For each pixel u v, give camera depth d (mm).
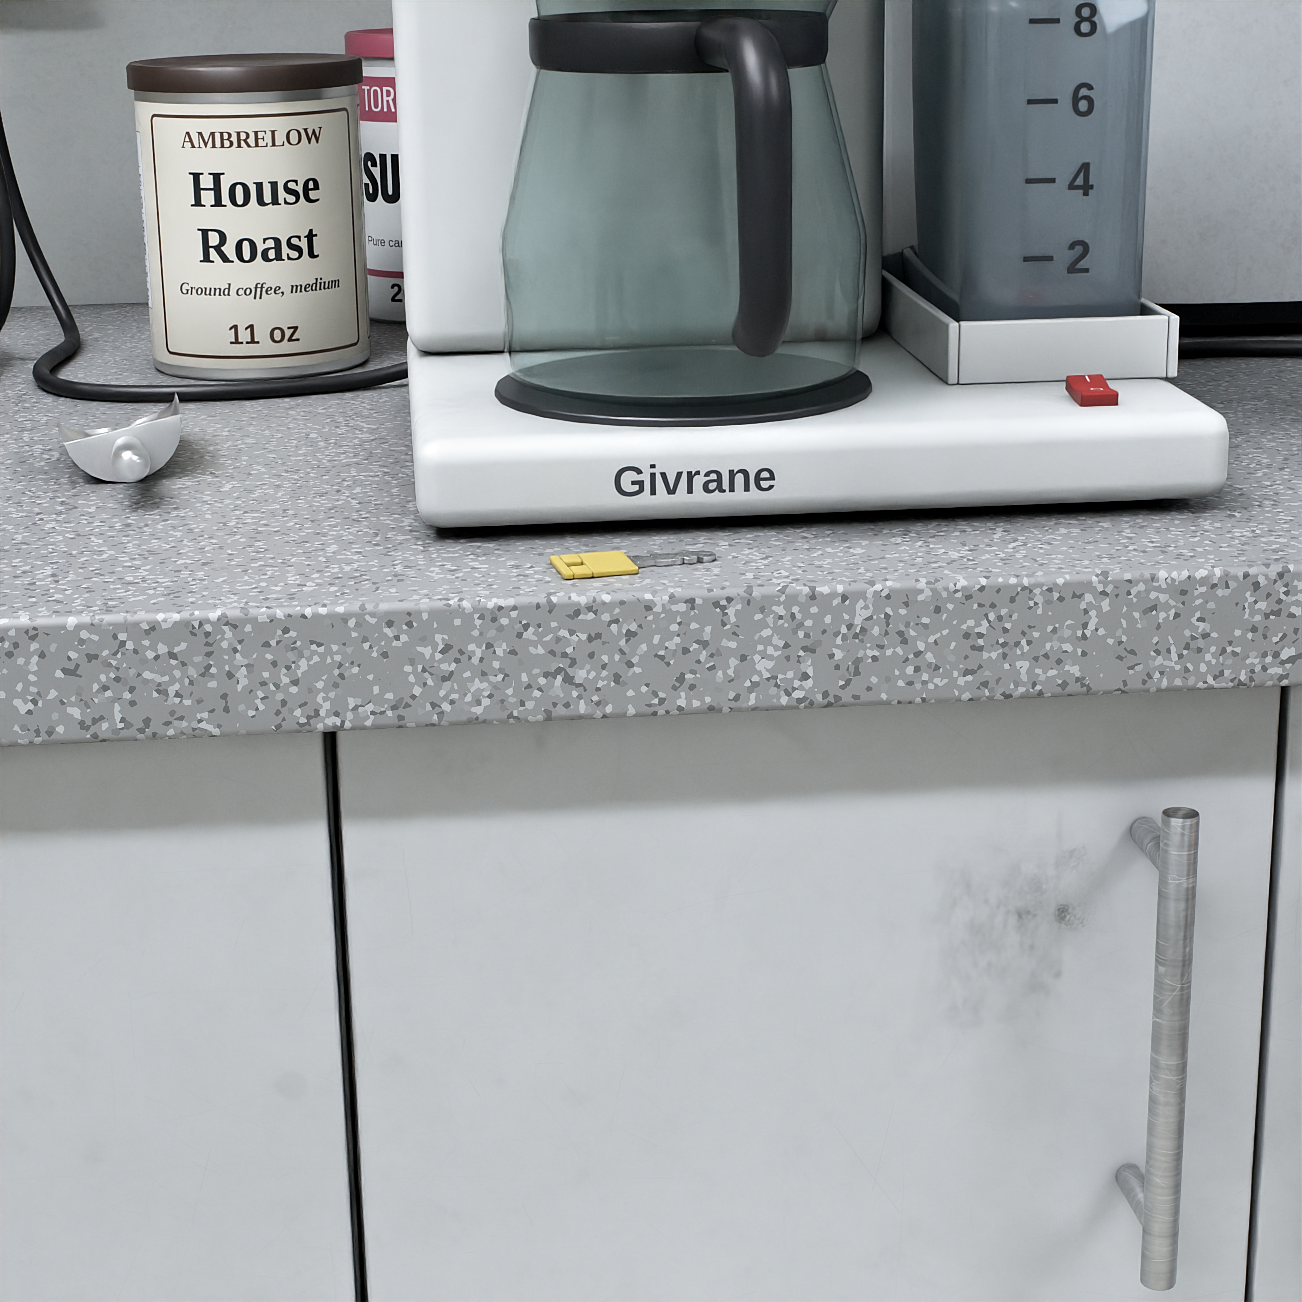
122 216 1315
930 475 824
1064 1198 875
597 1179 854
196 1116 831
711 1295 871
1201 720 830
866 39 936
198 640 745
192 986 818
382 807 808
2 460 950
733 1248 867
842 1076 852
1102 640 775
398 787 807
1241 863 846
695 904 829
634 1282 866
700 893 828
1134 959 852
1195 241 1152
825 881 832
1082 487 831
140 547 818
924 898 837
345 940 841
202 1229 843
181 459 947
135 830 801
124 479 859
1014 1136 866
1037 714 823
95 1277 844
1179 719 829
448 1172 847
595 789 814
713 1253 866
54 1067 821
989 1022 853
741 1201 862
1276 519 831
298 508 867
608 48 807
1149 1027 860
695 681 765
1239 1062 867
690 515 822
